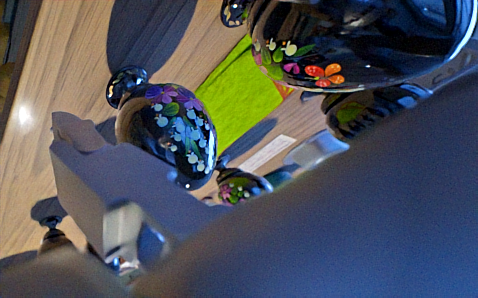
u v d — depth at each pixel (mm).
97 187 52
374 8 82
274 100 225
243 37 167
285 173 396
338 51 92
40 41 134
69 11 126
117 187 51
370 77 92
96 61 153
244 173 273
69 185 66
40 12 124
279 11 105
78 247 463
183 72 179
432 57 80
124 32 143
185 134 109
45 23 128
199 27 152
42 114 177
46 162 224
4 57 358
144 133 118
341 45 90
